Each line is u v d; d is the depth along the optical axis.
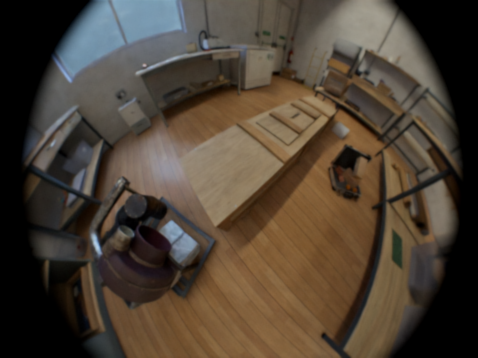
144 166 1.029
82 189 0.555
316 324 0.401
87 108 0.672
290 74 2.725
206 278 0.589
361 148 1.328
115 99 0.946
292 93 2.164
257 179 0.510
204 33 1.155
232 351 0.343
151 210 0.507
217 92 1.995
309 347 0.319
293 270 0.616
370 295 0.308
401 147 1.335
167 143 1.206
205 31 1.031
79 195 0.448
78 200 0.500
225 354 0.329
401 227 0.476
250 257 0.671
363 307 0.292
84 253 0.459
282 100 1.865
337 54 1.506
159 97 1.476
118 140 1.322
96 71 0.533
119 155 1.137
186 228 0.749
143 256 0.300
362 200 0.862
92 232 0.270
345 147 0.800
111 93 0.852
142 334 0.306
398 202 0.606
